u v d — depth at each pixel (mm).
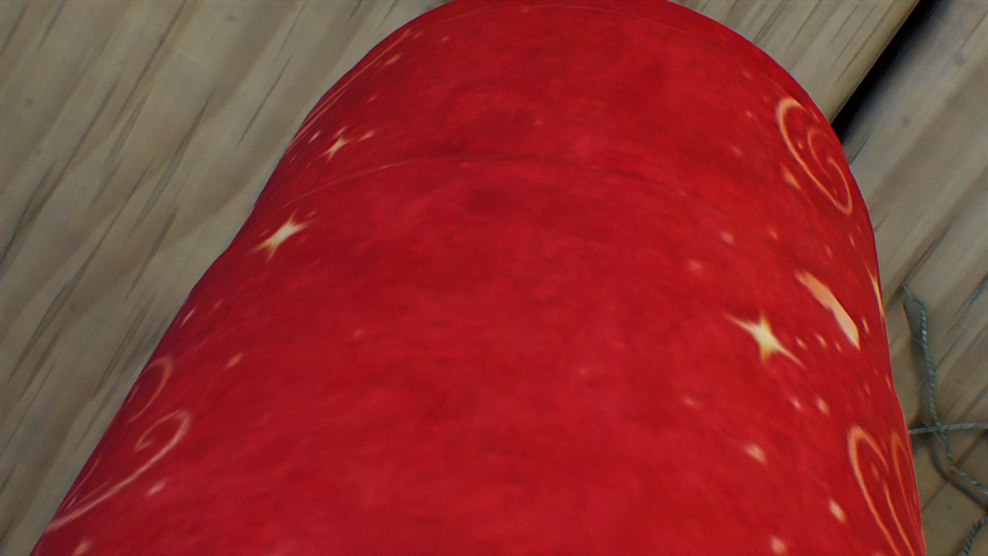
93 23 206
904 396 217
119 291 216
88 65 207
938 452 219
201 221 213
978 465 220
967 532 223
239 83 207
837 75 205
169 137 210
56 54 207
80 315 217
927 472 220
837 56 204
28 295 217
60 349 219
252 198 212
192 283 216
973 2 202
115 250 215
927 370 216
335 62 206
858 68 205
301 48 206
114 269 215
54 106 209
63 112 209
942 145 207
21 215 214
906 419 218
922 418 218
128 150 210
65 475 224
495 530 93
